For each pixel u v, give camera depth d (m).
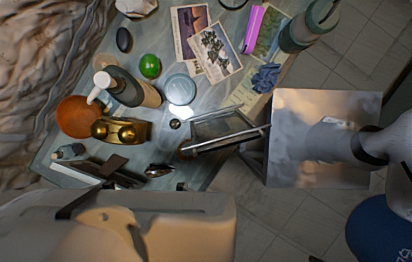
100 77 0.291
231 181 1.407
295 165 0.750
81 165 0.499
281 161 0.747
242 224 1.450
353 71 1.325
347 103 0.723
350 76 1.329
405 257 1.040
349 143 0.548
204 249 0.127
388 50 1.311
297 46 0.493
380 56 1.315
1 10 0.730
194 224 0.126
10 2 0.729
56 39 0.911
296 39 0.476
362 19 1.284
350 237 1.404
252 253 1.481
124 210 0.134
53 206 0.158
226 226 0.129
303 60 1.311
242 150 1.238
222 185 1.410
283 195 1.427
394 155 0.420
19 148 1.085
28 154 1.168
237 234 1.460
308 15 0.404
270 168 0.750
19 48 0.813
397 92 1.161
